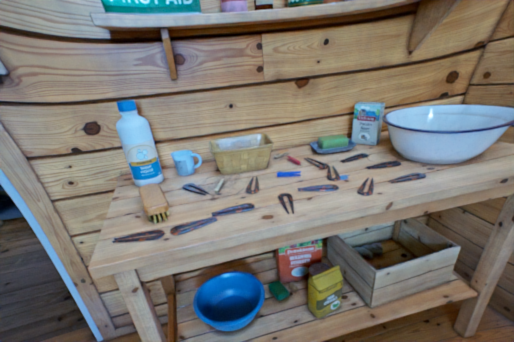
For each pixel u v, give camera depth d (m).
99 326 1.253
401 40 1.039
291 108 1.043
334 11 0.781
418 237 1.199
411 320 1.268
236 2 0.755
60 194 0.970
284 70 0.976
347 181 0.821
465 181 0.766
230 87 0.965
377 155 0.971
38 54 0.804
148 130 0.840
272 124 1.060
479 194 0.833
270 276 1.213
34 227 0.994
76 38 0.811
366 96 1.101
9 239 2.084
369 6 0.801
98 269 0.582
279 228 0.657
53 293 1.584
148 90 0.896
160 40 0.856
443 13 0.931
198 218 0.707
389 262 1.222
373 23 0.986
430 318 1.273
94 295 1.173
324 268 1.112
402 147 0.894
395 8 0.987
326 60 0.998
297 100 1.035
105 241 0.651
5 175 0.902
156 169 0.887
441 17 0.937
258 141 1.008
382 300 1.038
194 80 0.917
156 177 0.893
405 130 0.849
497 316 1.275
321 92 1.046
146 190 0.752
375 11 0.972
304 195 0.769
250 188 0.818
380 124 1.029
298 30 0.937
